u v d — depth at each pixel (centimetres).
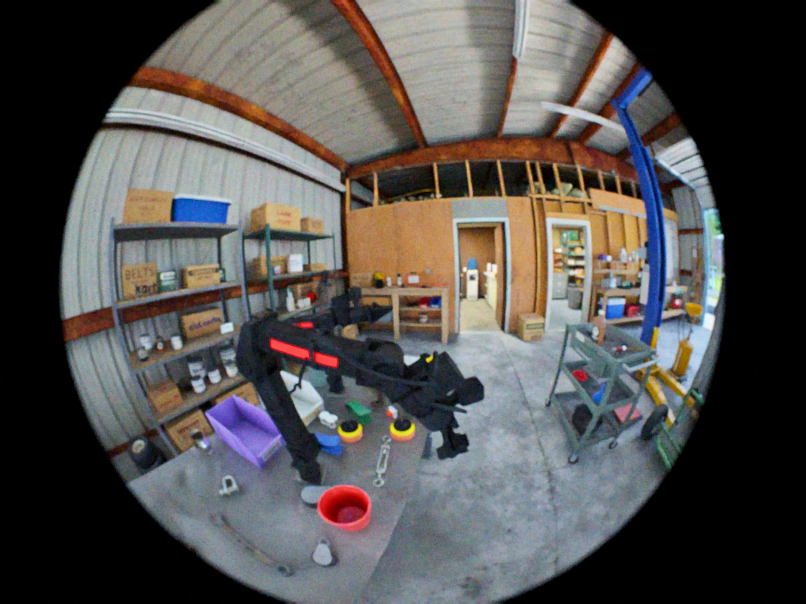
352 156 383.4
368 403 72.9
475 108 238.4
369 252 401.0
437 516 62.3
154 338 92.8
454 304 361.9
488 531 42.7
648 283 104.0
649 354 46.8
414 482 91.5
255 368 28.5
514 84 160.8
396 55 135.6
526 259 309.9
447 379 27.3
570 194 275.3
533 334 282.8
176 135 83.7
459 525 52.7
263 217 178.0
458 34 92.8
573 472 56.6
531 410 138.2
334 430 56.8
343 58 129.5
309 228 240.5
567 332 124.3
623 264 236.7
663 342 111.1
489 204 318.3
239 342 28.1
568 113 159.7
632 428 51.2
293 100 180.6
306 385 68.2
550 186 531.6
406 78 177.1
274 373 32.8
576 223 264.6
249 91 130.5
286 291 281.2
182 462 20.8
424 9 60.9
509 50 98.0
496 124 276.5
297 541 14.6
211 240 162.6
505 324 336.1
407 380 26.4
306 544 14.4
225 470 28.0
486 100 215.2
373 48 110.2
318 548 13.6
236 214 191.5
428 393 27.5
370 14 67.4
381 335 383.0
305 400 70.5
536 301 315.7
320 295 227.7
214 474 24.4
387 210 378.3
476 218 329.2
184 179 114.4
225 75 84.0
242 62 79.8
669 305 156.4
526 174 465.9
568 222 270.8
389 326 408.0
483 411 155.1
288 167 257.0
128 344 55.5
